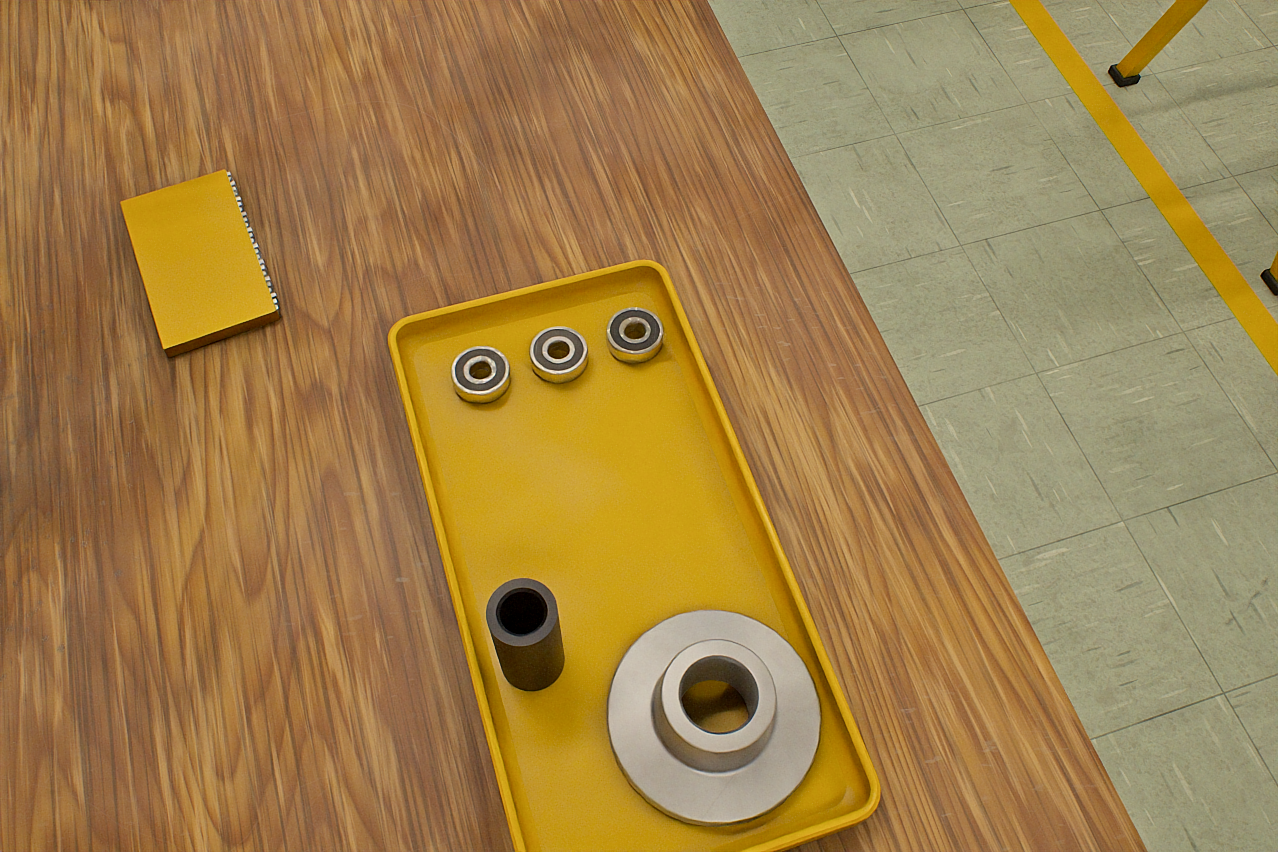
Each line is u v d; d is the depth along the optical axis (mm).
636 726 341
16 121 478
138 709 351
